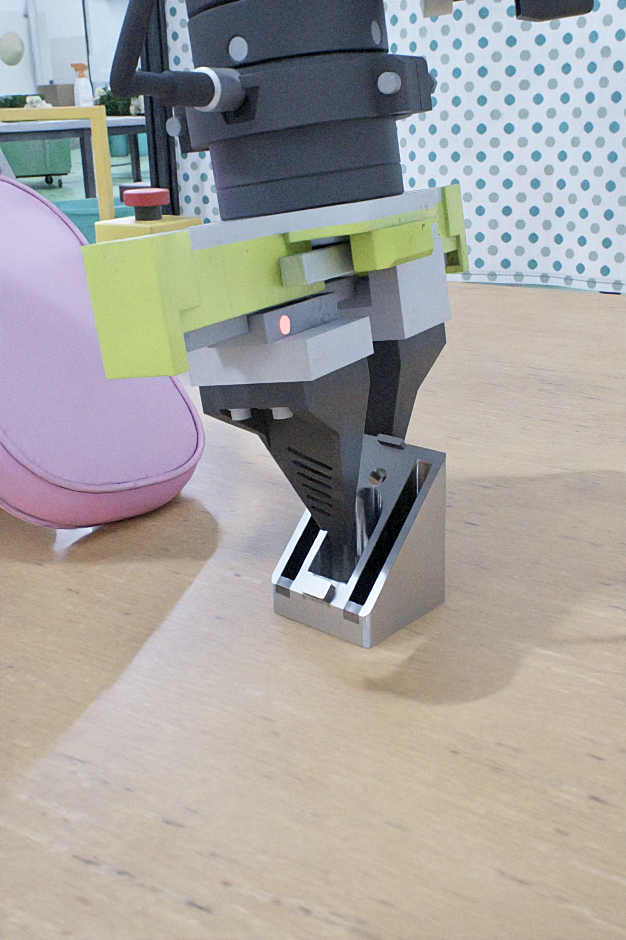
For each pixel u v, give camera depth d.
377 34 0.295
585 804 0.243
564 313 0.761
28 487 0.376
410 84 0.288
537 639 0.316
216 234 0.262
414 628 0.324
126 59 0.244
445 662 0.305
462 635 0.319
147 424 0.418
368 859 0.228
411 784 0.252
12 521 0.418
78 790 0.254
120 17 20.020
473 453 0.477
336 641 0.318
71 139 20.455
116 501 0.394
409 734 0.271
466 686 0.292
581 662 0.302
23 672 0.307
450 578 0.357
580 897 0.215
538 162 0.845
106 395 0.413
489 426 0.514
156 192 0.915
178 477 0.419
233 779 0.256
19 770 0.262
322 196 0.292
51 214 0.470
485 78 0.838
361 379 0.310
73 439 0.390
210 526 0.406
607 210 0.818
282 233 0.288
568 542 0.382
